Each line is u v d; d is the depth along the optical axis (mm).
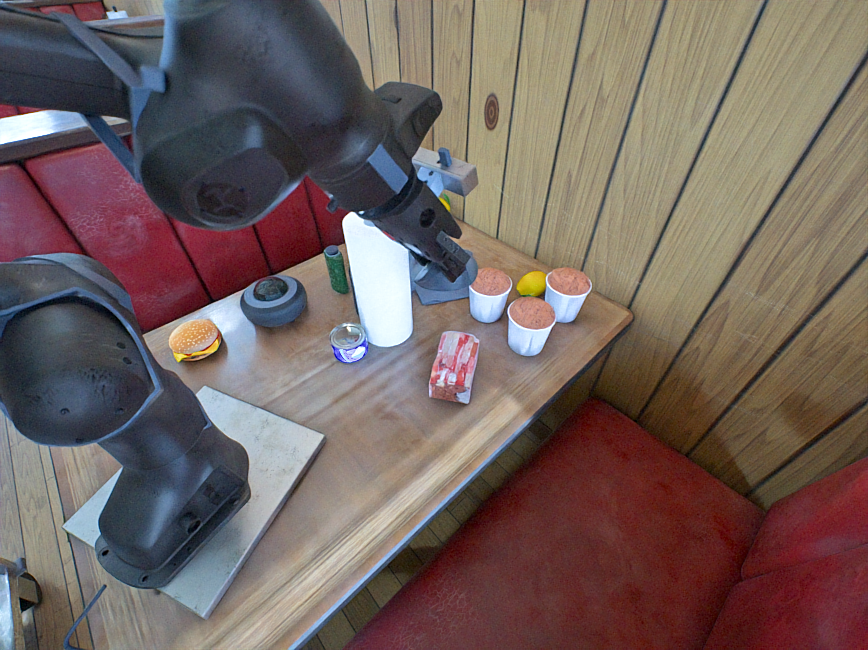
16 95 283
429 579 815
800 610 566
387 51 1165
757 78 605
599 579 807
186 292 1330
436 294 987
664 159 753
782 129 612
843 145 572
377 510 628
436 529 1301
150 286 1250
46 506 1368
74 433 345
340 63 263
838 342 686
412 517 620
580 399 1256
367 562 576
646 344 977
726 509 908
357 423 741
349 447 706
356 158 308
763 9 567
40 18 276
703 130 687
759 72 601
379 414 754
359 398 781
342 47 265
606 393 1158
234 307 978
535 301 812
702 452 1005
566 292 857
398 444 709
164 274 1261
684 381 947
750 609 668
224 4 212
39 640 1106
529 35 833
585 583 803
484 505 938
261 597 547
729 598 748
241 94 246
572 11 751
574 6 745
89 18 3401
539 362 841
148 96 268
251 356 863
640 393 1064
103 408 350
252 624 526
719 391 893
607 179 854
